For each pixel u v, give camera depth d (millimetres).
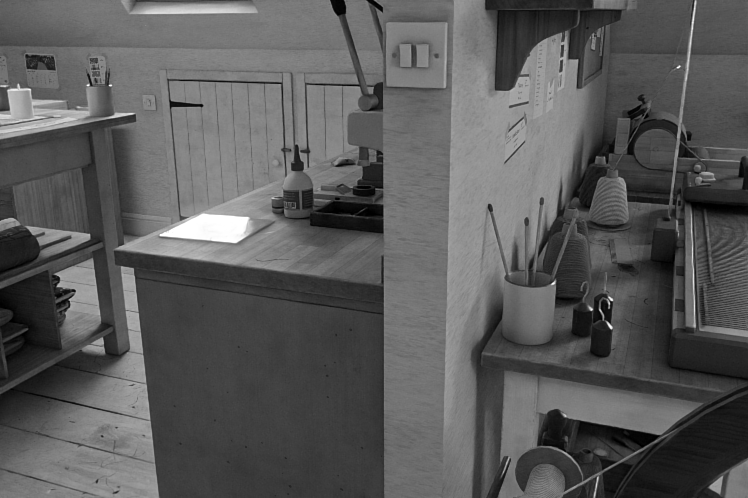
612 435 2067
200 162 4182
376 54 3637
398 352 1156
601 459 1822
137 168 4379
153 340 1428
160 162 4305
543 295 1269
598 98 2976
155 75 4148
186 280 1356
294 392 1337
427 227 1078
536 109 1642
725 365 1167
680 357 1190
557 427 937
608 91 3289
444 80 999
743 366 1157
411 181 1067
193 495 1508
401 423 1192
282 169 3998
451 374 1176
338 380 1293
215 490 1480
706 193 1923
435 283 1099
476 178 1193
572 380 1223
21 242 2477
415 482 1214
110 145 4125
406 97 1035
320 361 1296
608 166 2155
